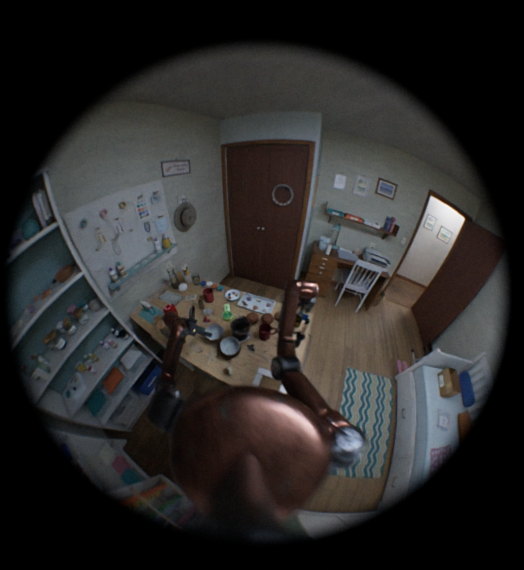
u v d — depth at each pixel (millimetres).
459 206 752
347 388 1310
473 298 717
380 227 1659
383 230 1555
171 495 421
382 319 2008
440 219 1638
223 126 1132
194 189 1331
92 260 654
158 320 936
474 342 622
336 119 811
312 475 151
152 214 1005
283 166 1316
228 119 1056
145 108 425
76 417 369
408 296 2438
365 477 547
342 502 404
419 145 541
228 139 1243
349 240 2044
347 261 1840
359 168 1332
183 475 140
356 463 691
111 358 736
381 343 1690
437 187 856
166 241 1168
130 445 719
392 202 1382
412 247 2402
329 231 2106
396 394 1134
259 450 200
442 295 1339
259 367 839
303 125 916
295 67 243
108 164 492
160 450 783
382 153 1043
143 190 832
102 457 357
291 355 576
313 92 467
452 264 1156
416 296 2444
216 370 813
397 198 1310
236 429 234
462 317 928
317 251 1991
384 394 1172
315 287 592
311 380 1423
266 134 1100
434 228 1838
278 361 555
